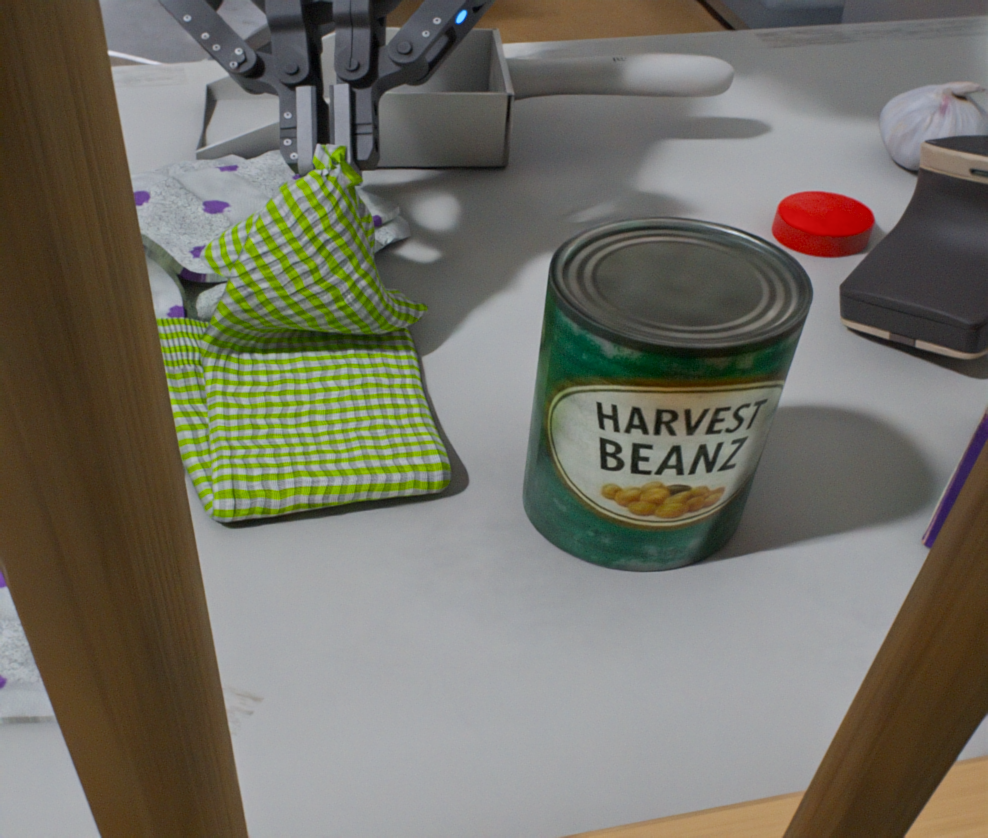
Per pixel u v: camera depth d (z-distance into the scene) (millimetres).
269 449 448
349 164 466
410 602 414
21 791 355
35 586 110
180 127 643
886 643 173
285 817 353
